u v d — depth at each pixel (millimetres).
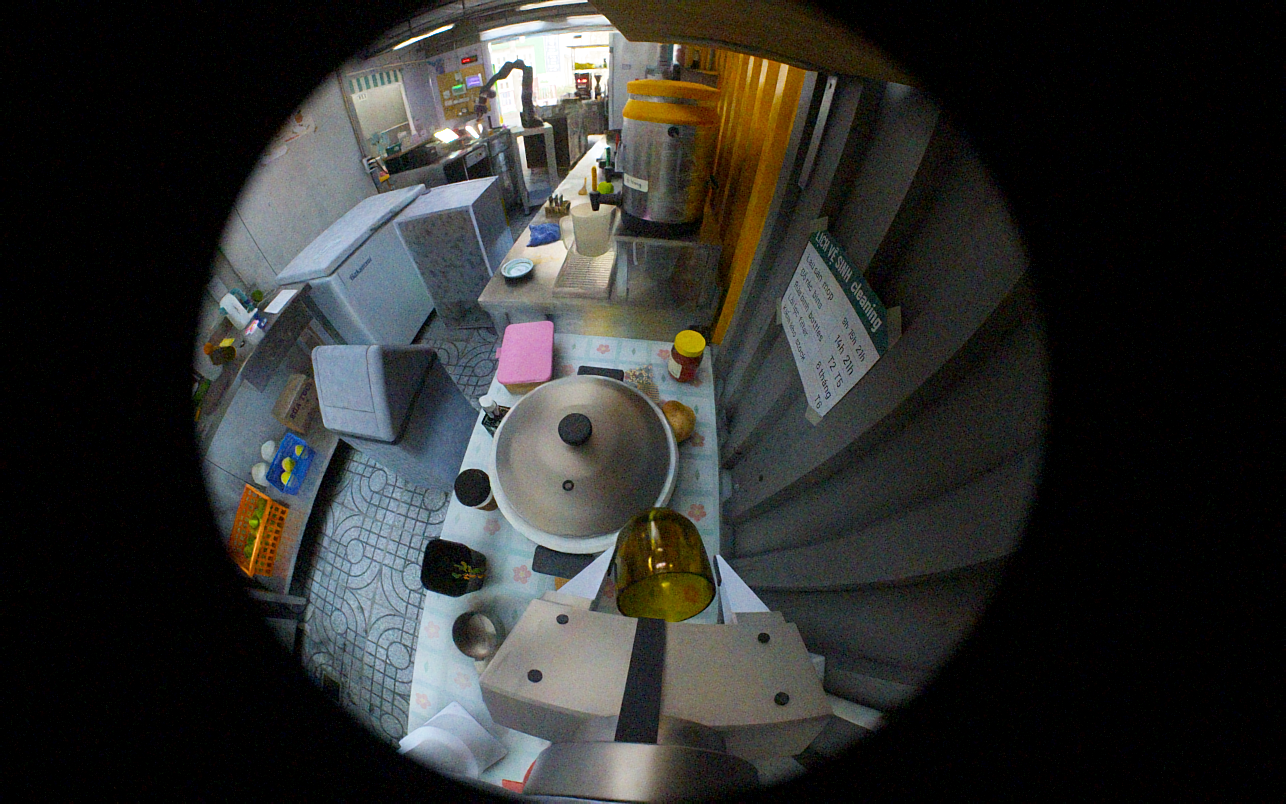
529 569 463
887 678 108
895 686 96
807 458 306
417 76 3326
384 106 3584
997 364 103
